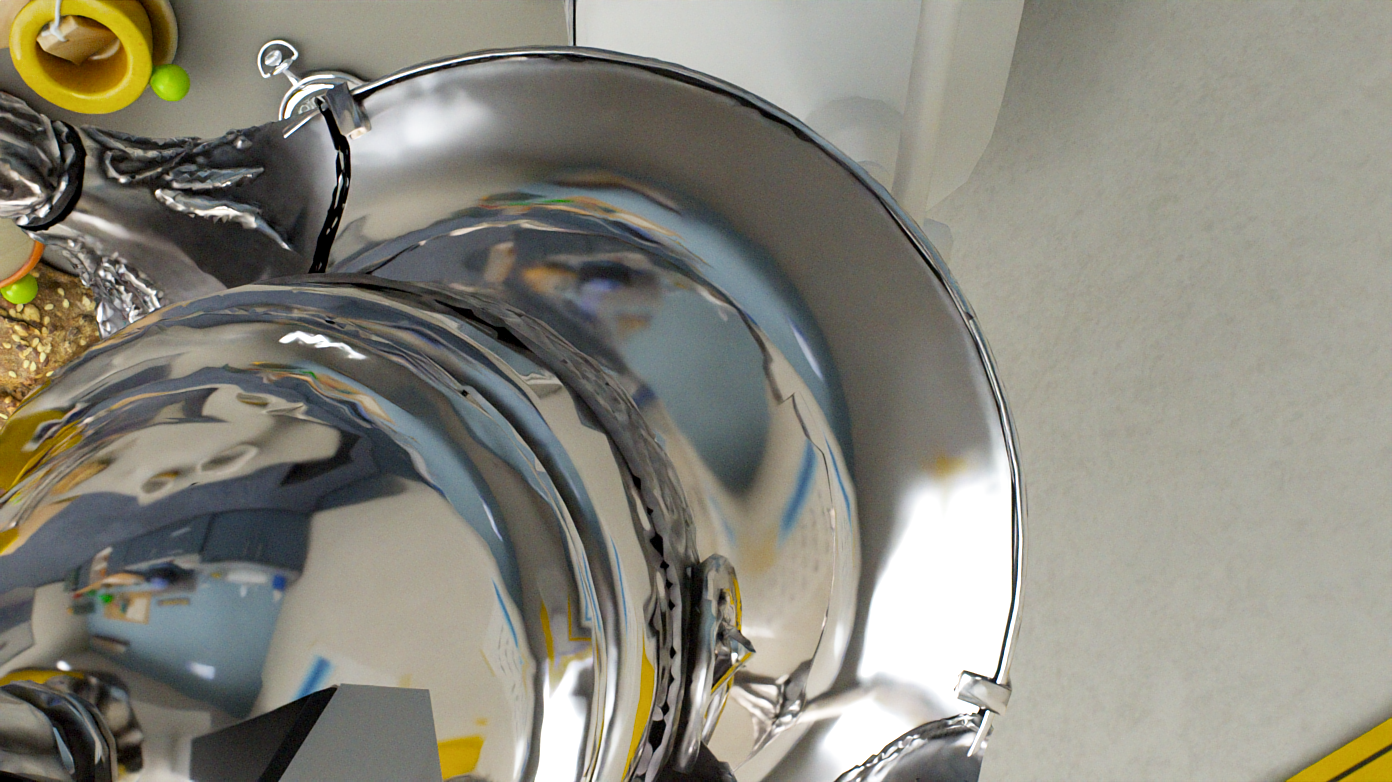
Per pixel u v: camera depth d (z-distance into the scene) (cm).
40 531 10.9
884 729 22.8
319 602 11.2
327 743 9.9
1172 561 40.6
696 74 22.9
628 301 20.9
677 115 23.0
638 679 13.8
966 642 22.6
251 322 13.5
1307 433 39.1
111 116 62.3
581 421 14.6
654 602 14.5
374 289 15.1
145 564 10.7
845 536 22.4
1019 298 50.7
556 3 61.5
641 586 14.0
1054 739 40.9
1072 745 40.4
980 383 22.4
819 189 22.7
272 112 63.1
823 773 22.9
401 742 10.0
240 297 14.2
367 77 62.6
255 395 13.0
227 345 13.4
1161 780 37.7
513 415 13.7
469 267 21.2
